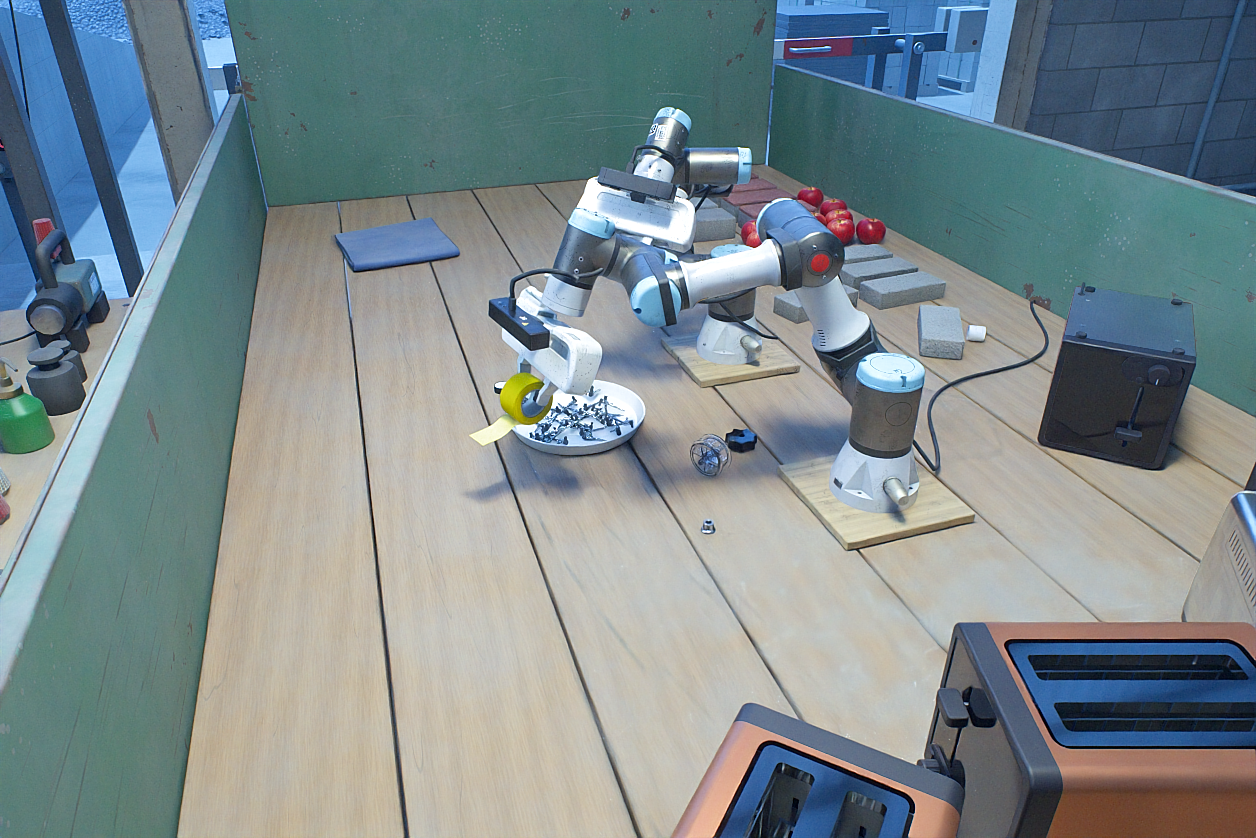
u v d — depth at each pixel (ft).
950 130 7.129
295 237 8.062
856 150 8.482
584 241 3.850
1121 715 2.436
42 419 4.914
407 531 4.121
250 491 4.427
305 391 5.378
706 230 7.796
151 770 2.658
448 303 6.613
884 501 4.086
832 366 4.291
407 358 5.776
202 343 4.499
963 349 5.816
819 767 2.186
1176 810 2.185
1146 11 13.492
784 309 6.276
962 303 6.516
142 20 9.998
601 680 3.297
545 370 4.011
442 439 4.858
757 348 5.392
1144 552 3.932
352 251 7.434
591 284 3.972
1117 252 5.740
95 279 6.469
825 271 3.669
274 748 3.037
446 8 8.558
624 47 9.232
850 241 7.808
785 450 4.723
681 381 5.447
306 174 8.889
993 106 13.573
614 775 2.931
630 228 4.687
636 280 3.673
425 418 5.068
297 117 8.618
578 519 4.192
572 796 2.859
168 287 3.932
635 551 3.973
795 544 4.007
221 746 3.047
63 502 2.400
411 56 8.666
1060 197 6.130
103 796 2.256
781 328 6.146
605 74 9.304
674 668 3.346
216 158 6.032
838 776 2.163
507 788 2.887
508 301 4.049
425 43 8.648
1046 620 3.556
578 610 3.635
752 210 7.991
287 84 8.457
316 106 8.623
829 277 3.701
